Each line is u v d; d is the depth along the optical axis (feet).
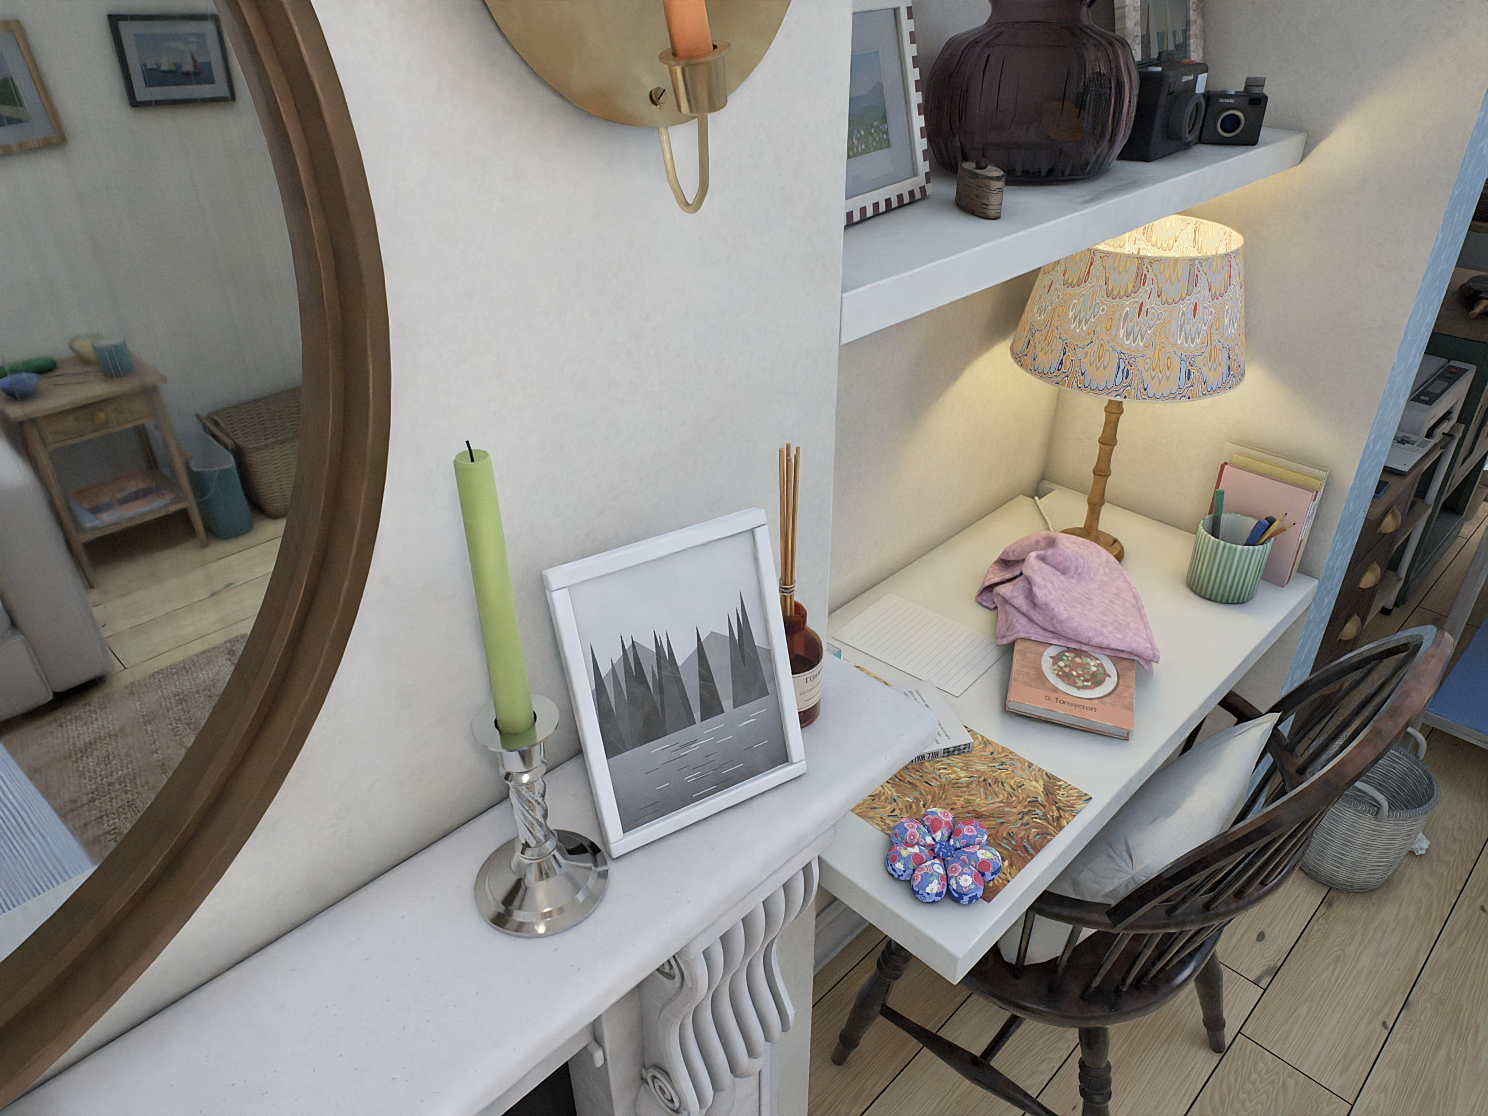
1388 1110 5.580
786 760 2.424
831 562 4.885
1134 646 4.462
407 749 2.163
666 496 2.443
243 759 1.787
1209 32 4.663
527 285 1.951
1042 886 3.747
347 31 1.557
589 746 2.144
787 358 2.571
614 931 2.081
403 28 1.614
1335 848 6.635
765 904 2.464
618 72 1.826
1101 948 4.763
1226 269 4.368
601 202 2.001
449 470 1.980
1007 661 4.707
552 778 2.453
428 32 1.644
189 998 1.962
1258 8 4.491
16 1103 1.792
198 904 1.736
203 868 1.727
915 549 5.417
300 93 1.433
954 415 5.193
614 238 2.055
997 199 3.239
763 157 2.261
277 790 1.764
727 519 2.214
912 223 3.250
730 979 2.757
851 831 3.843
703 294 2.285
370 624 1.982
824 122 2.356
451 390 1.918
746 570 2.274
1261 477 5.062
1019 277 5.146
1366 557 7.147
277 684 1.785
